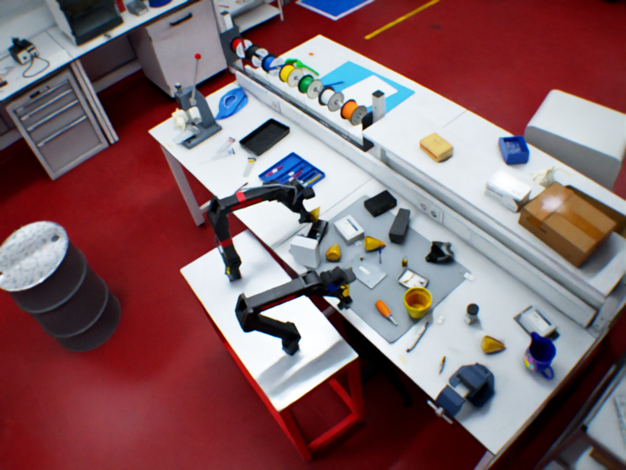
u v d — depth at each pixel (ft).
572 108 8.470
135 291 10.806
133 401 9.193
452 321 6.207
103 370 9.681
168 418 8.906
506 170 6.151
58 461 8.570
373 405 8.598
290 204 6.778
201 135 8.987
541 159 7.701
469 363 5.830
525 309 6.130
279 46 16.230
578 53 14.167
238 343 6.662
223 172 8.442
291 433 6.756
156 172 13.133
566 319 5.978
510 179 5.793
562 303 5.946
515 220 5.656
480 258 6.725
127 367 9.665
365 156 7.763
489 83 13.690
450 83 13.884
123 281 11.020
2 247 8.860
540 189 5.890
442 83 13.925
